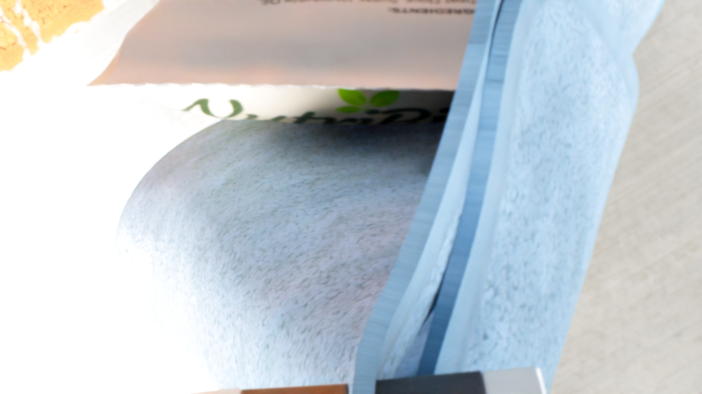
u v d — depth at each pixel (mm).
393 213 210
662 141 408
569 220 173
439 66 242
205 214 258
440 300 148
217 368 219
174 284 258
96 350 453
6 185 445
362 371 134
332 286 184
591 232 189
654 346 422
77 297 449
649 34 402
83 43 430
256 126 306
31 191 444
